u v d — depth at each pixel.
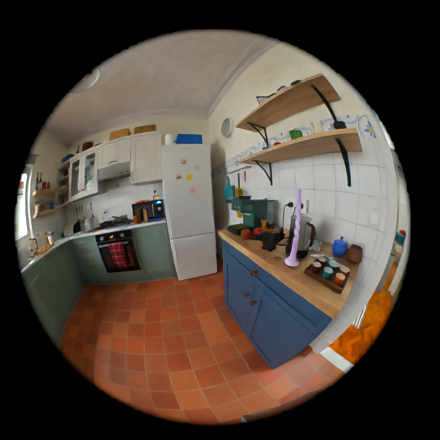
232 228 0.822
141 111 1.238
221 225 2.086
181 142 1.315
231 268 0.859
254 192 1.135
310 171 0.543
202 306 1.203
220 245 2.273
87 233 1.112
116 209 1.681
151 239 1.479
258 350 0.536
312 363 0.259
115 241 1.262
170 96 1.076
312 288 0.255
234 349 0.663
